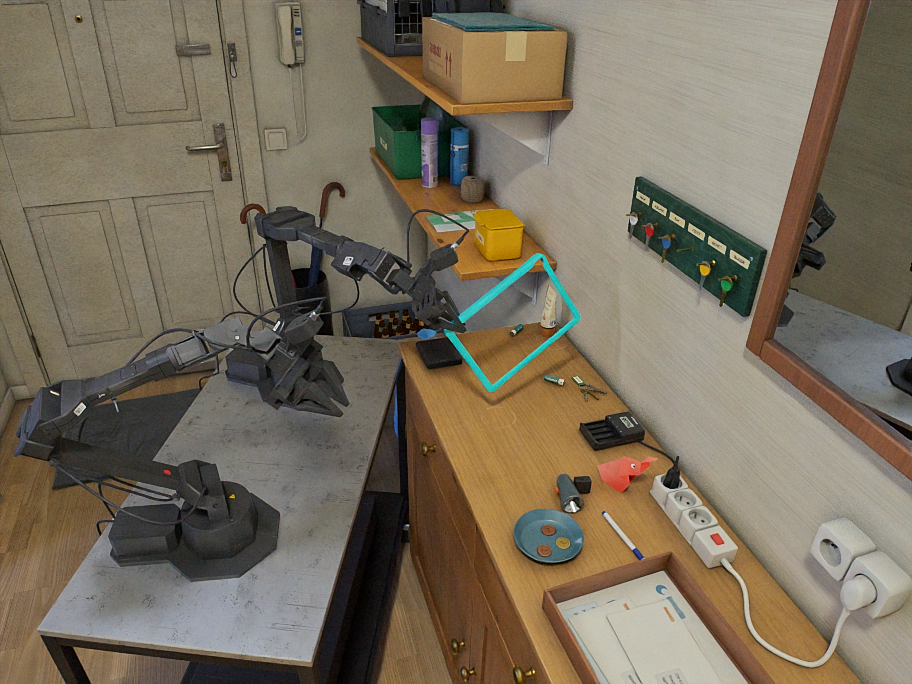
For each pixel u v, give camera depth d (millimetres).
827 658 942
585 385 1565
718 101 1092
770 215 1018
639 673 945
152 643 1052
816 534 957
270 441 1483
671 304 1308
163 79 2450
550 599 1012
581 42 1491
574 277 1700
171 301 2891
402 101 2758
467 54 1448
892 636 899
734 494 1200
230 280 2920
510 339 1749
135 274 2778
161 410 2834
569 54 1553
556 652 984
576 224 1647
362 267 1271
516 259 1794
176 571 1174
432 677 1843
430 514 1747
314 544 1236
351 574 1749
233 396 1623
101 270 2731
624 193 1414
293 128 2679
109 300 2804
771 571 1129
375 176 2885
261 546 1217
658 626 1012
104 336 2882
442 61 1587
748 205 1062
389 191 2938
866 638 944
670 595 1066
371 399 1624
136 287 2807
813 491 1011
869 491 909
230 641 1059
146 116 2500
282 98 2609
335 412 1076
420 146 2304
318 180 2818
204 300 2935
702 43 1107
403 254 3114
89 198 2573
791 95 942
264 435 1500
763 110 999
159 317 2905
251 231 2839
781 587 1109
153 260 2783
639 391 1472
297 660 1036
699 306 1223
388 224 3016
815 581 1031
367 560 1915
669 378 1351
